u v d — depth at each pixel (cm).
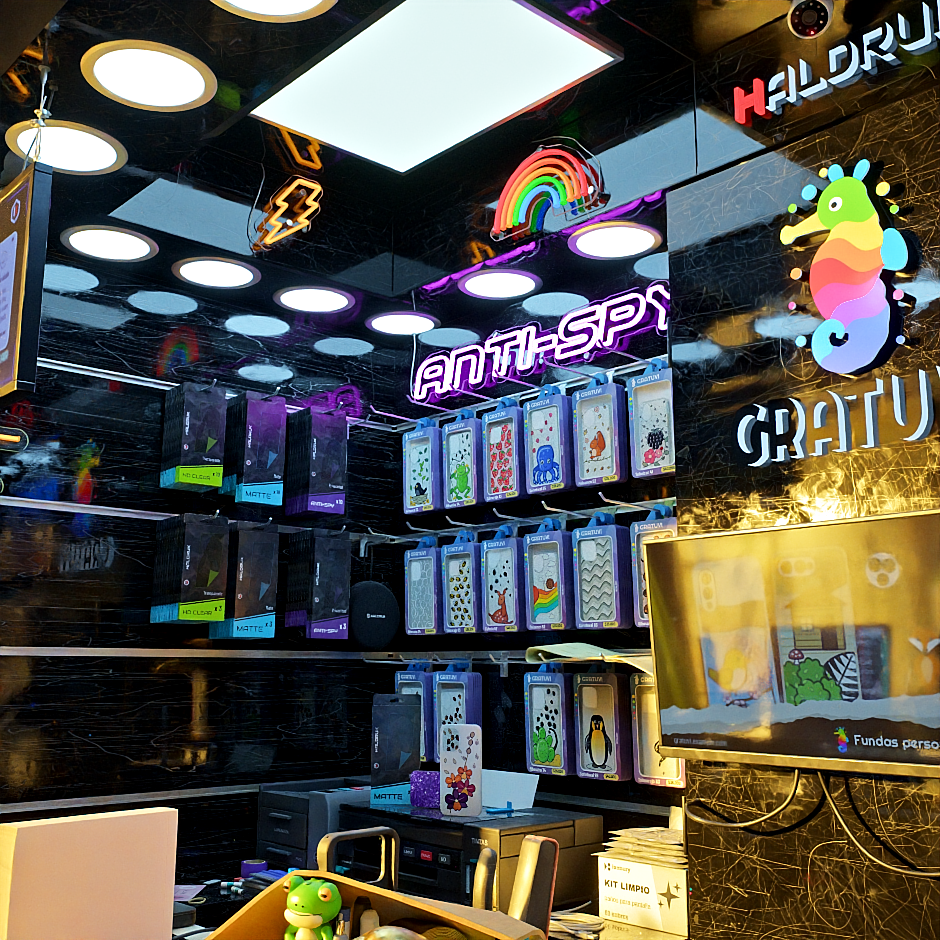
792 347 167.5
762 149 176.7
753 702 156.0
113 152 177.8
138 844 79.6
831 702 147.0
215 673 233.3
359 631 253.5
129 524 224.7
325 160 227.3
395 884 94.7
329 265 237.3
